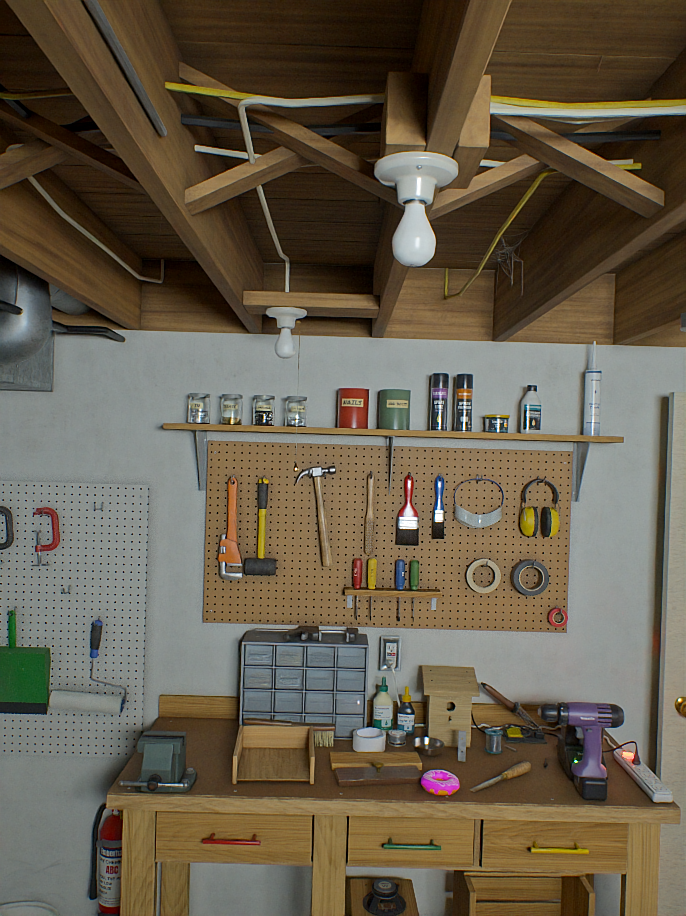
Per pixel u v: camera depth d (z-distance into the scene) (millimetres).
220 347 2608
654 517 2625
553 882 2438
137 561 2590
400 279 1727
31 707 2569
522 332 2611
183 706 2599
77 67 803
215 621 2595
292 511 2592
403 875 2633
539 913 2438
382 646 2573
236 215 1916
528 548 2599
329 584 2596
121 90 919
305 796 2031
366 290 2605
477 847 2079
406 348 2612
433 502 2595
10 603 2589
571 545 2624
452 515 2596
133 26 962
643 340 2614
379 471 2593
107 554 2589
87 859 2625
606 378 2618
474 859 2079
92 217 2073
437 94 869
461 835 2062
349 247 2375
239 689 2622
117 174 1248
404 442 2616
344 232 2217
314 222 2129
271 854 2059
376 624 2599
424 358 2613
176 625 2618
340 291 2604
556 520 2521
